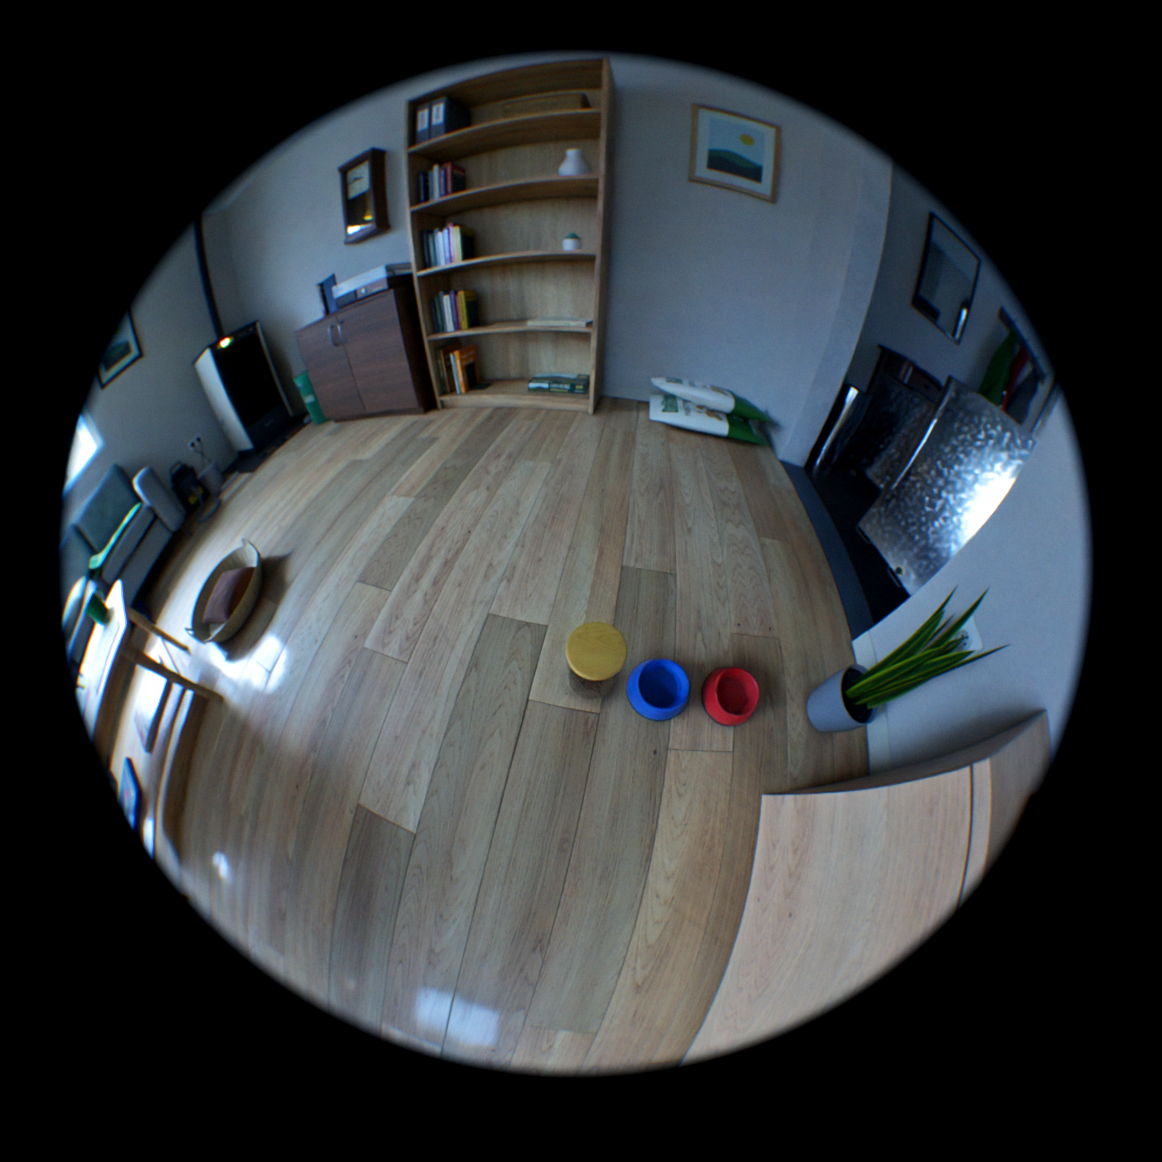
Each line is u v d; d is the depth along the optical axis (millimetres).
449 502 960
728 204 580
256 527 904
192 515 1026
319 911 181
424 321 1070
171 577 680
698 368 1334
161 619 521
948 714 246
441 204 598
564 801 455
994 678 154
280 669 550
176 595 622
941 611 251
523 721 553
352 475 1098
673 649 657
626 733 541
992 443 241
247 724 427
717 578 785
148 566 530
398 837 367
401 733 511
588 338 1324
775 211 520
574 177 498
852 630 667
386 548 829
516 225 838
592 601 735
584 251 776
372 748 479
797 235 577
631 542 859
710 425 1235
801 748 485
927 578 537
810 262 648
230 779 308
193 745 305
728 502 997
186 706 368
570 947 247
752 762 483
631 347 1329
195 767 265
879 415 907
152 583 628
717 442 1289
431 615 695
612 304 1157
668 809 439
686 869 353
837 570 813
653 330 1228
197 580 693
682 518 931
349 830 349
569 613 713
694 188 558
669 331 1213
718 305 1031
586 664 455
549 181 525
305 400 1403
